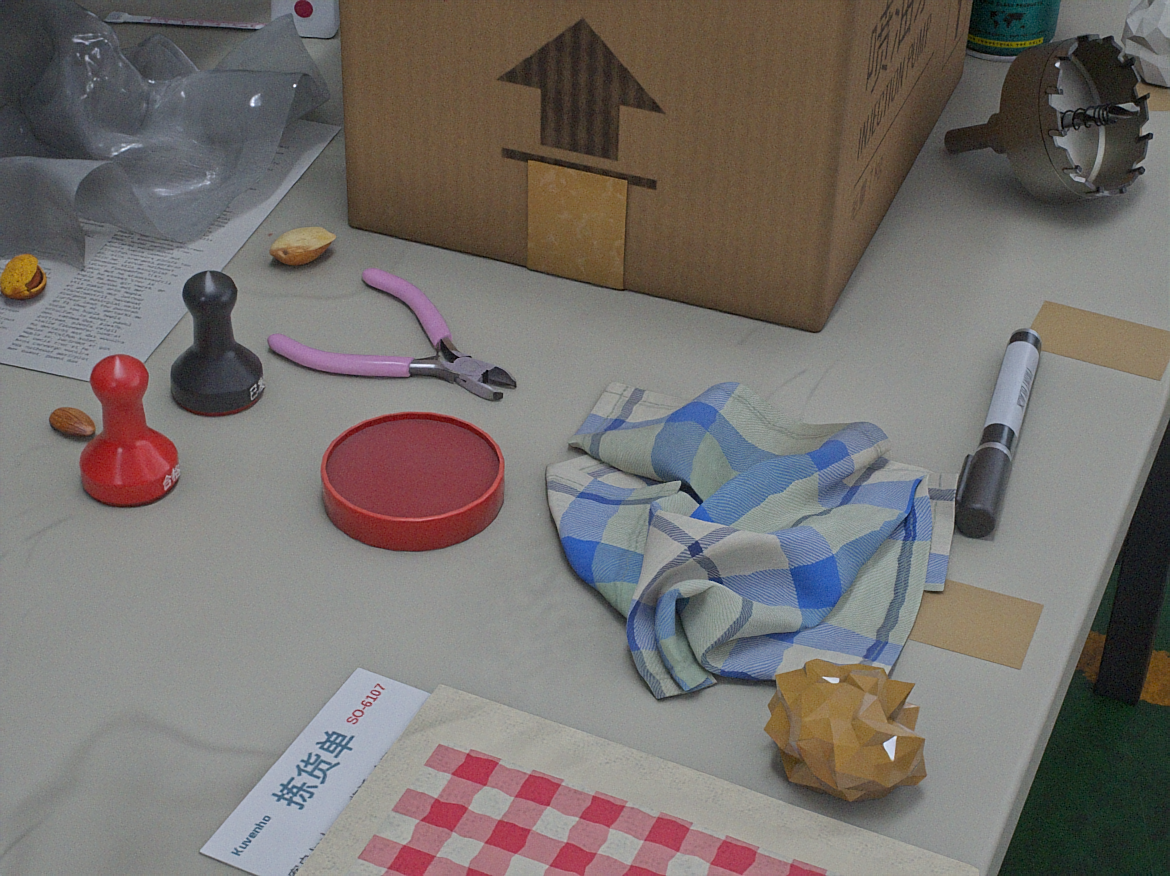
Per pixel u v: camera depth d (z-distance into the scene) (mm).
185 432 961
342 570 889
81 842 769
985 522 908
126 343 1012
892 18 1017
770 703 804
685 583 837
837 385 1001
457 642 857
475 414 977
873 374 1009
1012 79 1102
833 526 870
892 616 873
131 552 895
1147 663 2019
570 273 1063
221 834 772
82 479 922
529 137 1031
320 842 767
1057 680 850
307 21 1258
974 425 979
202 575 885
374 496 907
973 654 858
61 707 822
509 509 923
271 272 1065
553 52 1001
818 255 1009
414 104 1044
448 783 790
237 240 1086
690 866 761
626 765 801
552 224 1051
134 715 820
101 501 919
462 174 1056
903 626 868
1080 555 908
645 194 1025
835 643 856
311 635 858
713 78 979
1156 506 1918
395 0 1017
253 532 907
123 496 913
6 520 910
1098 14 1314
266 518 915
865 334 1035
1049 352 1027
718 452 939
